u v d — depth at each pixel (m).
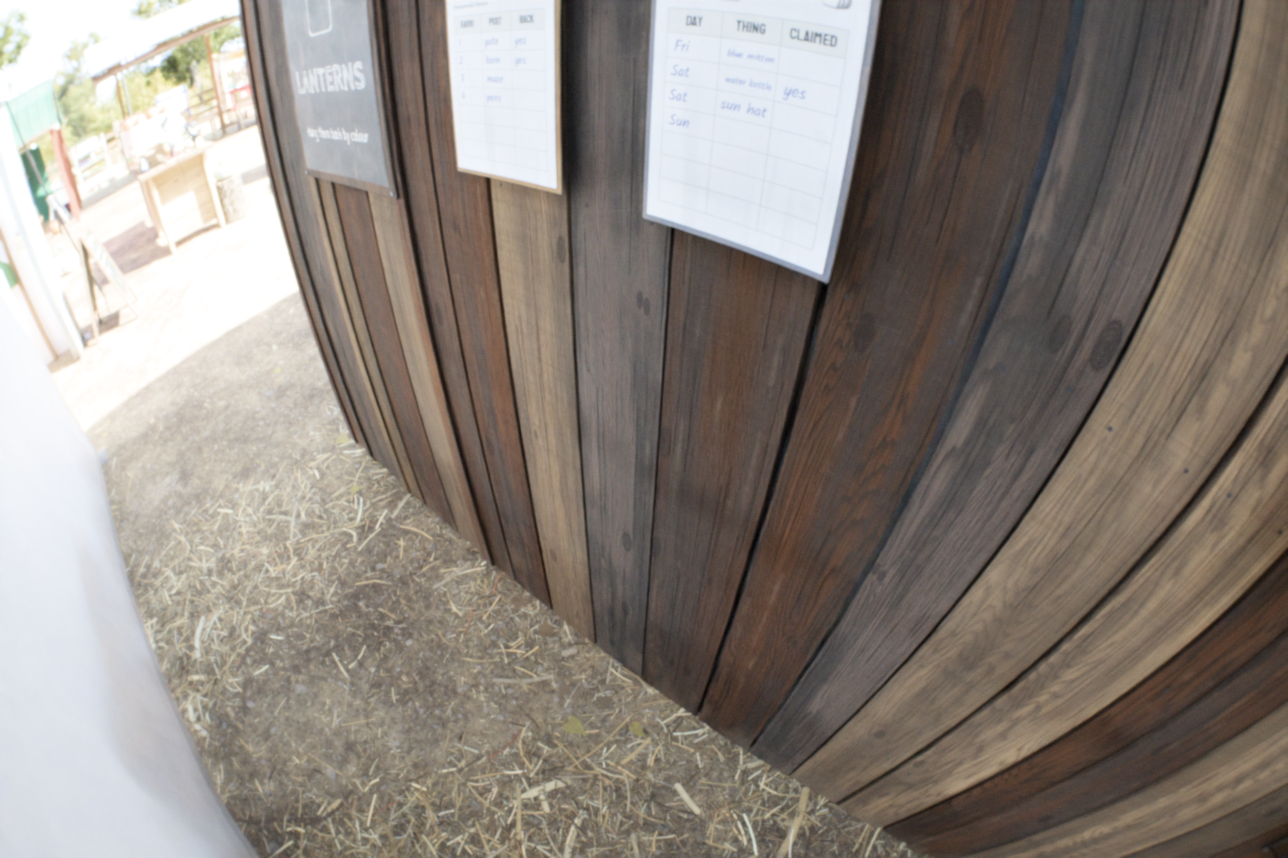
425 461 1.651
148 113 3.826
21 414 1.079
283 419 2.245
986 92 0.329
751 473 0.768
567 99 0.603
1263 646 0.332
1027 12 0.264
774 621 0.928
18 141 4.094
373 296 1.264
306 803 1.149
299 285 1.603
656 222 0.632
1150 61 0.219
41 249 2.208
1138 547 0.431
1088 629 0.515
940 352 0.494
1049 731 0.631
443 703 1.429
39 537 0.896
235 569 1.665
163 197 3.593
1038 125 0.316
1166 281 0.305
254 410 2.286
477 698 1.450
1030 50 0.283
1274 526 0.292
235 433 2.169
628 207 0.644
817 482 0.696
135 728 0.881
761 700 1.128
